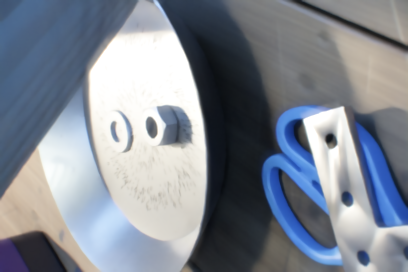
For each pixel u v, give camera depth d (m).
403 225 0.226
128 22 0.327
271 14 0.271
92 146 0.375
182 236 0.323
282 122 0.267
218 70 0.302
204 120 0.263
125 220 0.359
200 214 0.309
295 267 0.285
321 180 0.250
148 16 0.313
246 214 0.304
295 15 0.261
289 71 0.269
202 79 0.273
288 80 0.270
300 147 0.268
